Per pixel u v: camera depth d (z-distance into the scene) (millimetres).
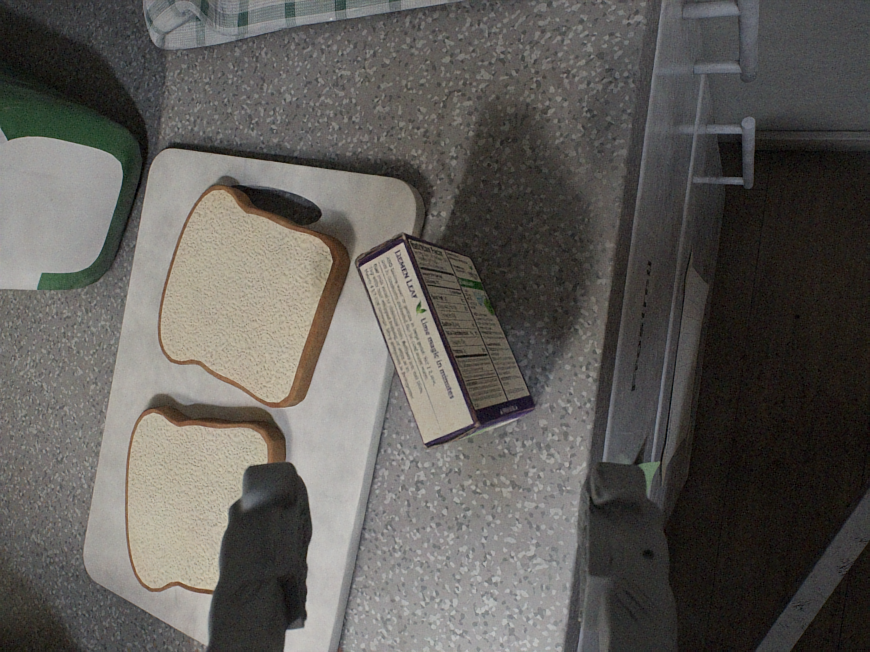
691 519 1131
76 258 416
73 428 463
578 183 314
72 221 402
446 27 347
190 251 388
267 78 398
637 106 310
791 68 794
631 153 311
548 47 323
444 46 347
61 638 462
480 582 329
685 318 687
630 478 187
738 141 1114
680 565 1136
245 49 406
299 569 171
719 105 953
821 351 1055
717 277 1125
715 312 1125
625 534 179
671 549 1143
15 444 491
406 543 347
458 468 336
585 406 309
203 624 392
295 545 176
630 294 367
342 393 355
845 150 1044
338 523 353
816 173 1066
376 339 346
